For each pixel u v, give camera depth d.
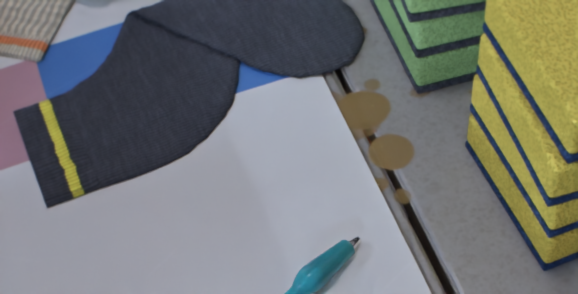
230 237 0.596
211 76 0.649
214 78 0.648
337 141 0.626
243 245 0.594
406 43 0.630
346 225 0.598
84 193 0.612
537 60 0.499
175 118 0.634
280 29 0.666
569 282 0.579
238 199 0.608
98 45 0.669
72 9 0.686
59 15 0.679
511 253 0.588
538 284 0.578
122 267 0.589
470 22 0.604
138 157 0.621
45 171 0.619
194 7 0.674
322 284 0.570
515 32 0.509
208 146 0.627
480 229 0.596
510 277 0.581
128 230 0.601
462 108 0.638
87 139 0.629
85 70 0.660
